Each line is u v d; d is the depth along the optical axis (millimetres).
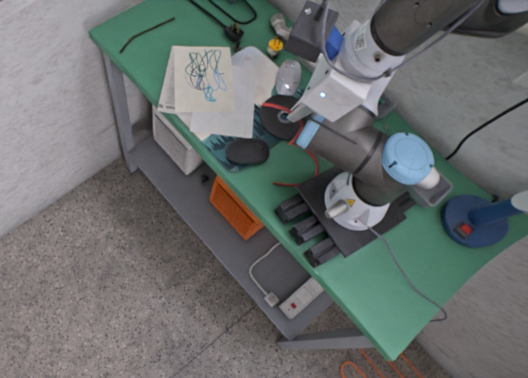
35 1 822
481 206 782
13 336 1459
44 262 1552
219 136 847
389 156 559
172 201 1428
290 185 812
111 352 1448
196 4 967
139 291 1522
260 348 1462
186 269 1553
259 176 822
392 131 867
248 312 1503
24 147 1222
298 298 1290
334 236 734
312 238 779
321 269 761
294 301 1286
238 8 976
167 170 1468
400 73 839
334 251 731
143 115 1560
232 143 811
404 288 751
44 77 1039
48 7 858
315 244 777
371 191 632
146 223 1611
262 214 796
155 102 884
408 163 555
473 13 517
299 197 765
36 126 1182
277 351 1459
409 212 803
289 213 754
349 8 840
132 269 1549
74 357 1440
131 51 922
